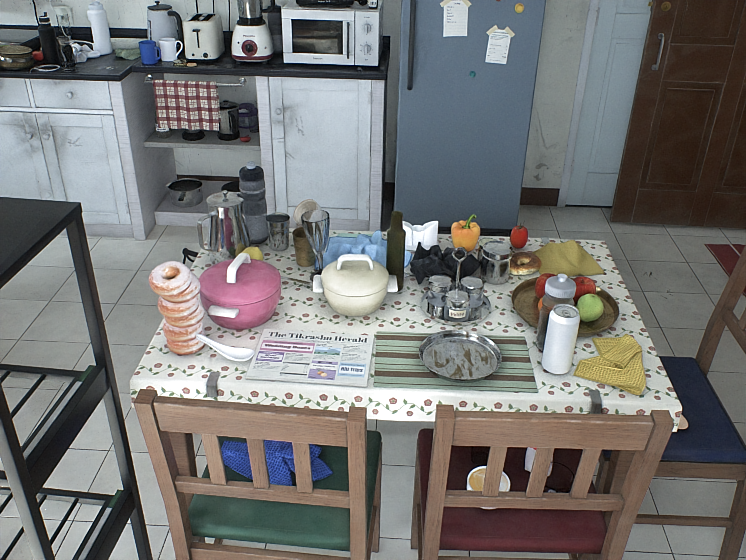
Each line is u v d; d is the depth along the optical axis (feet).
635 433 4.474
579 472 4.756
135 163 11.839
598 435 4.493
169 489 5.020
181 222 12.899
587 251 7.127
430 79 10.571
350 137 11.925
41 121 11.484
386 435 8.457
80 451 8.154
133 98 11.636
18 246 3.954
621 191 12.935
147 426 4.604
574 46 12.421
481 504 4.975
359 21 11.154
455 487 5.833
